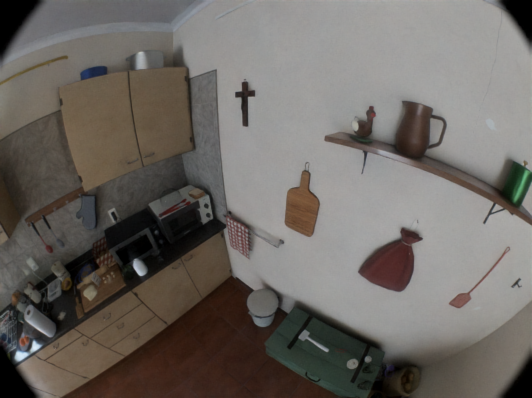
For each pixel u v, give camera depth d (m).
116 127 0.740
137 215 1.138
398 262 0.573
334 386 0.696
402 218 0.566
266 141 0.840
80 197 0.803
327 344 0.922
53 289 0.556
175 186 1.559
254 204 1.107
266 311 1.240
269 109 0.747
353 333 1.038
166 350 1.099
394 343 0.803
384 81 0.416
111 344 0.731
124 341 0.843
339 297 0.972
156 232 1.072
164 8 0.558
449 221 0.432
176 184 1.561
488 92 0.183
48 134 0.485
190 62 0.922
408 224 0.556
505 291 0.238
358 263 0.785
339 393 0.748
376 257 0.646
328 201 0.764
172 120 1.035
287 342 0.956
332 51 0.465
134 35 0.671
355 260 0.791
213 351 1.188
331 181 0.714
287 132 0.746
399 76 0.375
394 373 0.767
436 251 0.497
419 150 0.353
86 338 0.547
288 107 0.686
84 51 0.447
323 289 1.036
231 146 1.016
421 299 0.595
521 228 0.188
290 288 1.278
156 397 0.664
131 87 0.709
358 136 0.495
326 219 0.810
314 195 0.787
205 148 1.203
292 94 0.646
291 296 1.326
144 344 1.082
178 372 0.941
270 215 1.054
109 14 0.359
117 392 0.539
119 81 0.630
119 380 0.656
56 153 0.581
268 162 0.890
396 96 0.415
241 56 0.691
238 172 1.075
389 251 0.598
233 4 0.542
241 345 1.272
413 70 0.335
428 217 0.490
